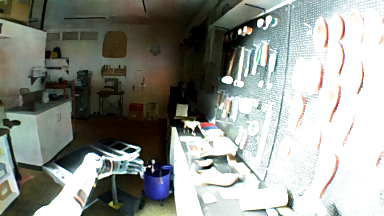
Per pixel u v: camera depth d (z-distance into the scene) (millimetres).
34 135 1845
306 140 725
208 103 2500
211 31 2497
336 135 547
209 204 821
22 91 2075
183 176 1351
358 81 459
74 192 408
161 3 3043
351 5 466
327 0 578
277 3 948
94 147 1513
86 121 4365
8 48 1645
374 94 399
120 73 4745
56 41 4462
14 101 1878
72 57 4566
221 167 1126
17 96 1941
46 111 2072
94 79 4828
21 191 1466
